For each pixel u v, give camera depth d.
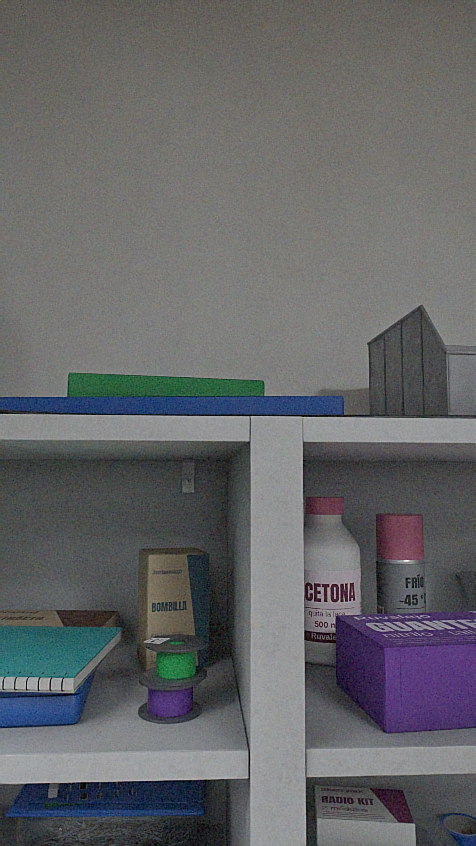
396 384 0.628
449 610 0.769
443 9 0.886
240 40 0.864
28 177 0.825
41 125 0.834
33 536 0.751
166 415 0.448
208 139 0.845
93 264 0.817
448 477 0.787
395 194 0.852
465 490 0.787
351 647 0.504
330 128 0.857
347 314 0.829
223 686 0.535
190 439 0.424
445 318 0.836
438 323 0.835
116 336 0.808
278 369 0.816
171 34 0.859
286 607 0.414
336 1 0.878
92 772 0.399
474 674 0.449
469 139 0.867
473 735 0.432
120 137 0.838
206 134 0.846
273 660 0.410
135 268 0.820
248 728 0.420
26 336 0.802
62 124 0.836
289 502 0.422
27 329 0.803
